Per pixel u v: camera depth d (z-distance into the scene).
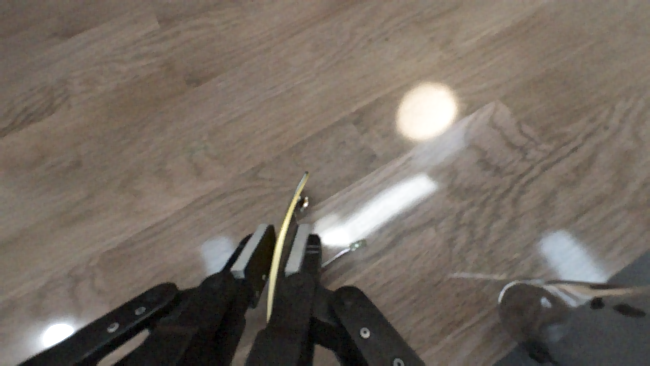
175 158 0.176
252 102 0.188
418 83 0.179
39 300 0.148
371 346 0.056
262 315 0.132
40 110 0.208
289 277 0.078
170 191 0.166
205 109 0.190
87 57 0.227
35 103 0.212
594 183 0.140
